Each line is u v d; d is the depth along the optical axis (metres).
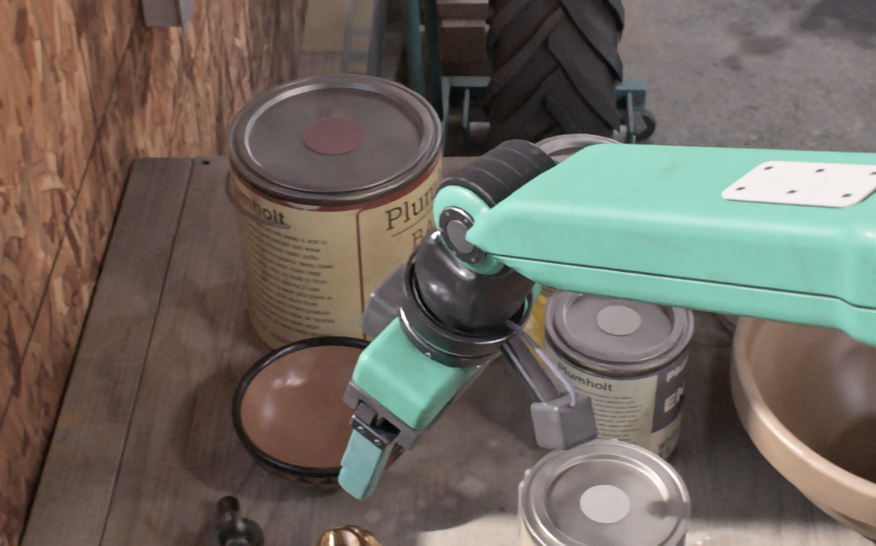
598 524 1.006
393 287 0.831
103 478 1.202
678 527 1.000
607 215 0.636
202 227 1.436
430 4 2.874
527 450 1.218
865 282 0.542
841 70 3.418
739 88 3.369
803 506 1.170
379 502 1.179
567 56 2.461
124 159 1.500
